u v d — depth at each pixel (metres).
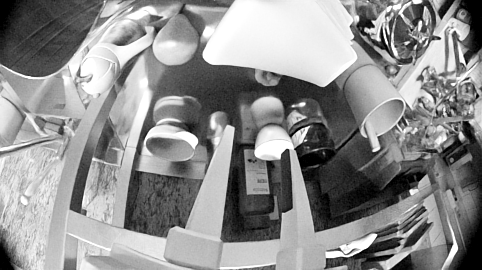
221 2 0.213
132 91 0.338
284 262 0.054
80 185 0.197
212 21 0.239
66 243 0.124
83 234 0.144
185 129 0.448
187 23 0.212
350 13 0.207
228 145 0.075
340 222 0.569
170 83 0.334
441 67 0.217
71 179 0.179
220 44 0.138
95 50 0.157
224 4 0.216
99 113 0.266
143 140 0.487
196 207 0.051
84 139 0.225
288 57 0.184
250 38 0.142
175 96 0.363
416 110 0.374
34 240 0.220
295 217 0.064
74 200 0.172
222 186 0.061
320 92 0.365
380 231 0.362
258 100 0.385
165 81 0.329
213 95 0.368
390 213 0.267
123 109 0.379
